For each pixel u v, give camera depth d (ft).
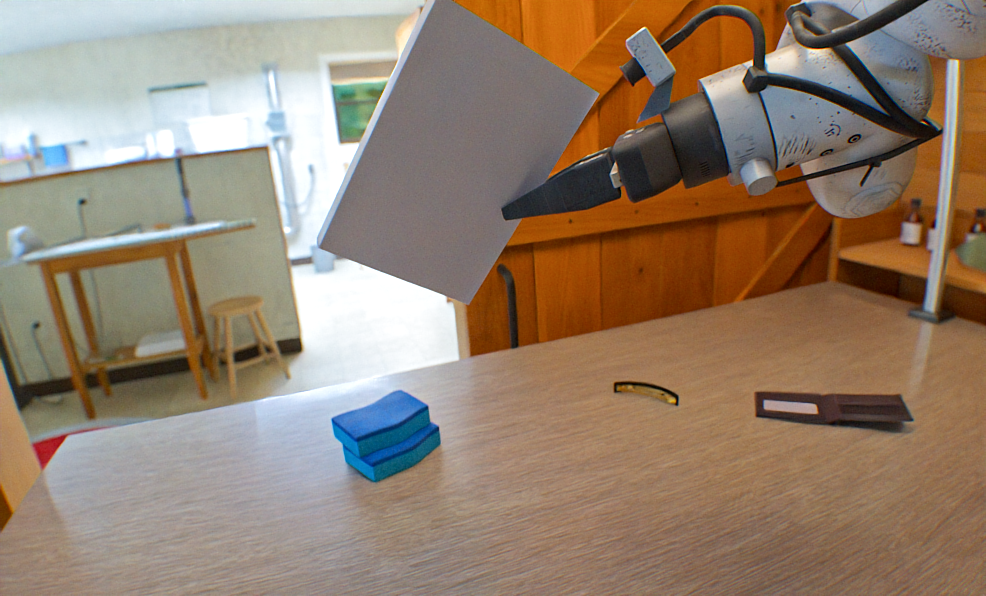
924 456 1.680
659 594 1.318
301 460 2.063
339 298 14.080
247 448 2.173
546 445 2.031
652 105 1.123
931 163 3.591
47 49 14.322
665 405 2.236
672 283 3.589
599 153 1.274
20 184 8.341
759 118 0.995
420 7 11.076
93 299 9.189
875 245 3.696
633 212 3.301
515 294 3.047
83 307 8.657
